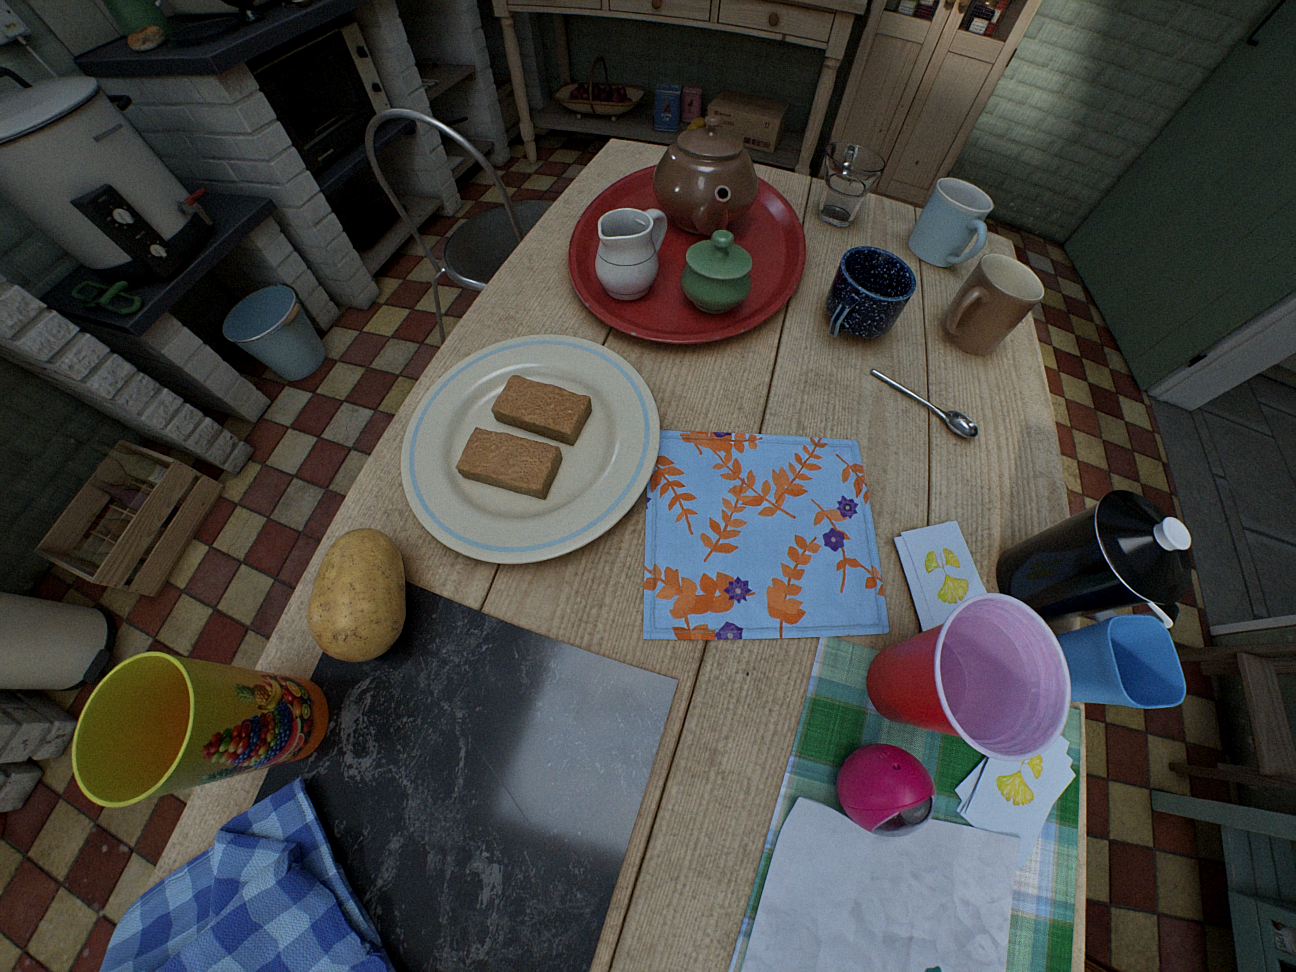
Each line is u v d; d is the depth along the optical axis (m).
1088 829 0.886
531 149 1.942
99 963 0.679
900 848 0.269
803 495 0.388
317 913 0.217
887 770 0.240
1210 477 1.375
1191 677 1.049
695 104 1.814
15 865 0.734
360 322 1.511
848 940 0.245
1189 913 0.795
